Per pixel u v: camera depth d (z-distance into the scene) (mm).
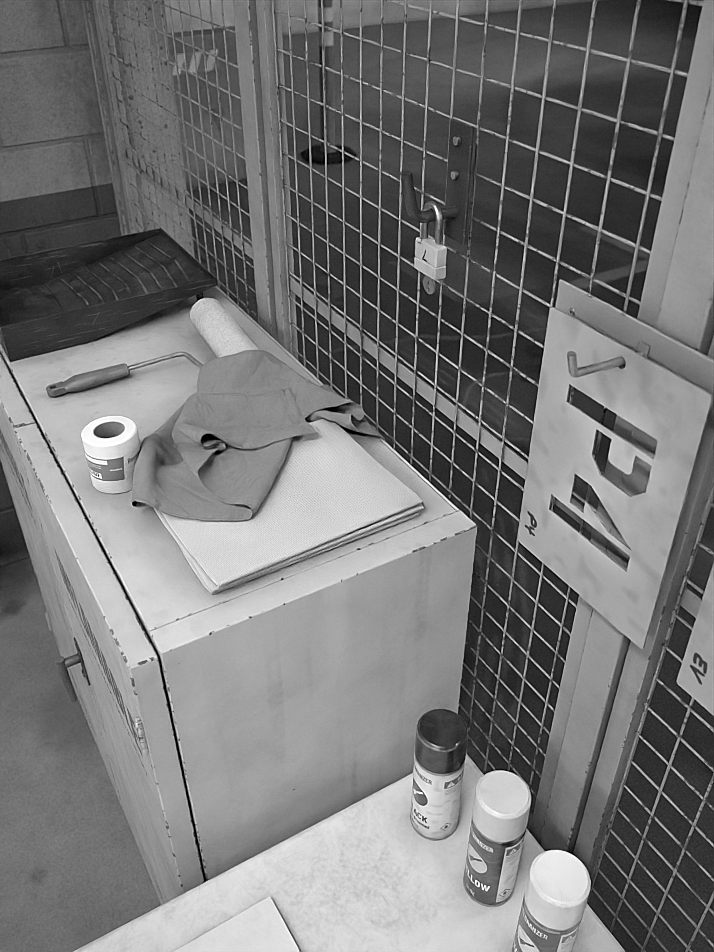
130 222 2279
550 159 6026
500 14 10858
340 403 1274
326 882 1117
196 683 985
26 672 2350
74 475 1190
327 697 1129
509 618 2505
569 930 925
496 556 2720
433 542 1075
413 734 1289
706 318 734
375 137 6479
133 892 1860
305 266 4550
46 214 2210
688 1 684
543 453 925
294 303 1569
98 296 1609
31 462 1226
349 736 1204
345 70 8319
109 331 1507
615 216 5126
